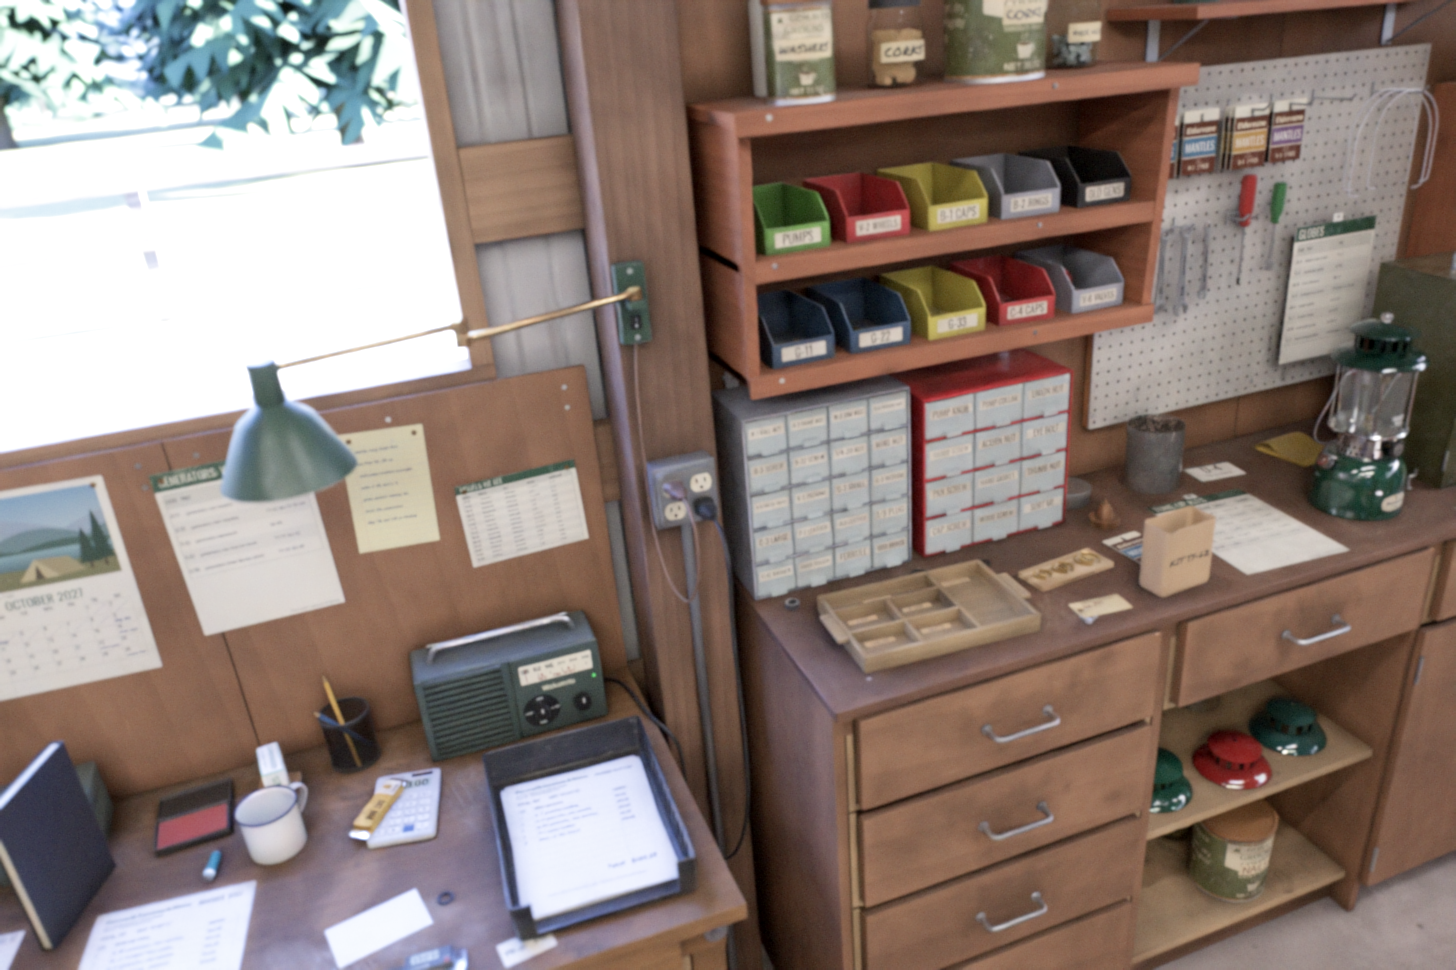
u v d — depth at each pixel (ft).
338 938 4.652
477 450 5.634
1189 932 6.922
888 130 5.719
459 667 5.629
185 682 5.551
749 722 6.539
